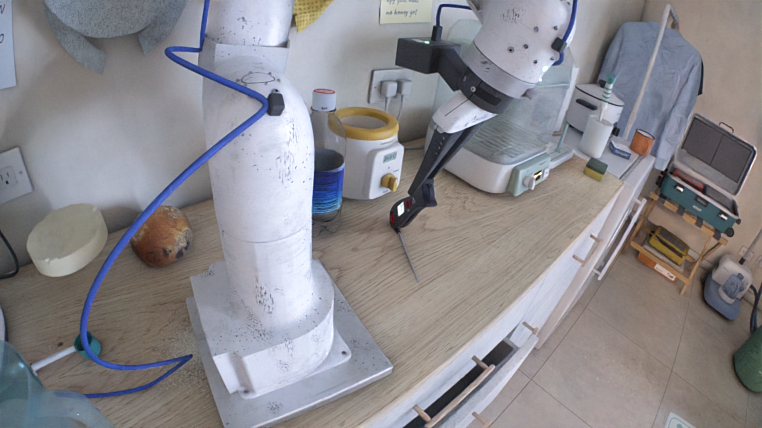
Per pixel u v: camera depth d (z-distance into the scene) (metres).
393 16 0.668
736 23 1.403
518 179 0.694
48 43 0.291
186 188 0.560
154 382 0.300
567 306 1.200
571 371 1.316
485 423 0.545
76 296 0.362
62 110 0.348
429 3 0.709
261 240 0.252
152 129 0.467
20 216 0.350
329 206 0.521
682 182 1.655
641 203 0.934
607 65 1.563
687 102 1.304
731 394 1.142
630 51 1.441
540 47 0.281
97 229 0.339
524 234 0.633
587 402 1.187
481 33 0.311
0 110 0.273
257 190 0.226
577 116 1.183
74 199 0.414
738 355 1.280
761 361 1.083
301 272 0.297
